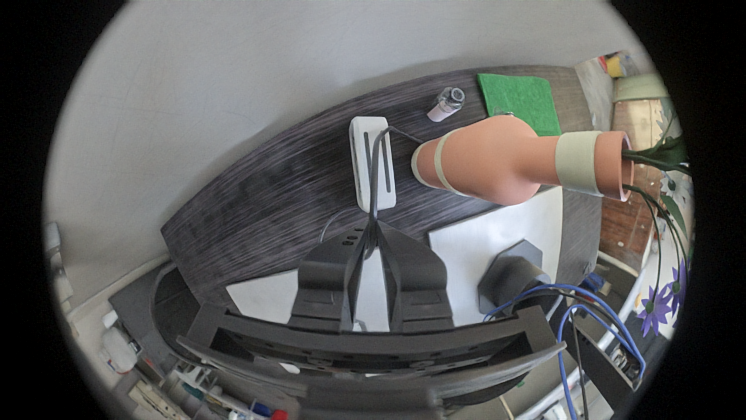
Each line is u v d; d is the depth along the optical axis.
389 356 0.054
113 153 0.085
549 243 0.352
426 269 0.071
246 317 0.063
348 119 0.299
